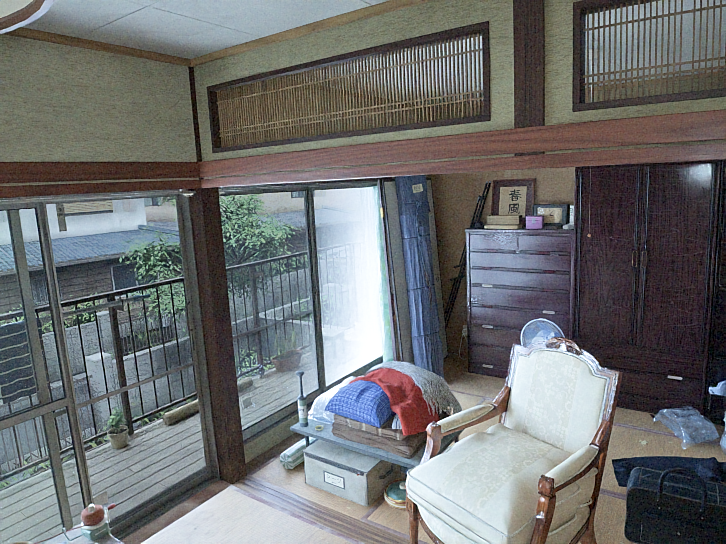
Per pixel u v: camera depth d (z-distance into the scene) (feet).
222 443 9.794
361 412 8.839
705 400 11.156
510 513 5.722
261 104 7.970
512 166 5.743
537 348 7.648
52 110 6.802
